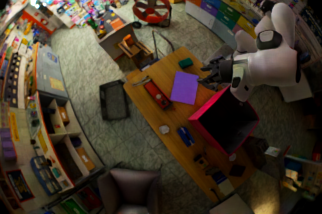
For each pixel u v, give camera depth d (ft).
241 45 1.771
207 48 5.824
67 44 7.214
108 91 6.072
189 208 4.753
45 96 4.178
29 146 2.824
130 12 6.841
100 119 5.924
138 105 2.704
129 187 3.756
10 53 2.147
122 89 5.481
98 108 6.015
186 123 2.544
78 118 6.096
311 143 3.508
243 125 1.888
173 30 6.190
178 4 6.544
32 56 3.997
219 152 2.373
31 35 4.873
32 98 3.169
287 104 4.760
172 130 2.557
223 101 2.313
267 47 0.499
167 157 5.337
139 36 6.359
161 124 2.598
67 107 5.903
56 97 4.942
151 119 2.634
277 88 5.018
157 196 2.938
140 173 4.112
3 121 1.508
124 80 6.050
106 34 4.285
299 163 2.446
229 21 3.998
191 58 2.721
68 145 4.371
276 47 0.430
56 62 6.254
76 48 6.927
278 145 4.546
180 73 2.665
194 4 4.829
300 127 4.252
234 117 2.325
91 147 5.473
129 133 5.669
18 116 2.805
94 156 5.345
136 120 5.715
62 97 5.572
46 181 2.495
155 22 5.988
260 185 4.314
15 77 2.984
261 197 4.055
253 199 4.177
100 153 5.691
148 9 4.856
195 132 2.498
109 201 3.120
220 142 2.157
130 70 6.090
